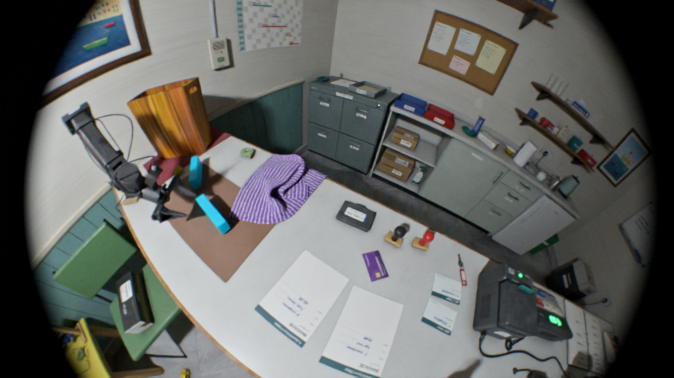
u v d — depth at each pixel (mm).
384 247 521
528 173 1128
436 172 1596
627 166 569
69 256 309
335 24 1405
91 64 215
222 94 910
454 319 391
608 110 538
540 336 320
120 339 573
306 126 2025
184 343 785
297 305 387
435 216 1840
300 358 310
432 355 330
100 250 425
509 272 362
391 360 323
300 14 1002
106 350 453
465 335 361
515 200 1295
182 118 529
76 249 346
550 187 1061
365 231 544
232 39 736
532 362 277
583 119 679
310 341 338
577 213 931
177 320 868
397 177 1962
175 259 391
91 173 383
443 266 498
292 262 457
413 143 1632
